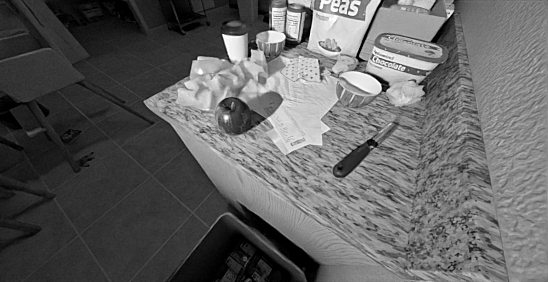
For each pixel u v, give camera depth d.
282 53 0.596
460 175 0.208
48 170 1.264
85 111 1.673
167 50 2.538
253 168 0.306
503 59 0.276
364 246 0.238
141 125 1.568
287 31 0.610
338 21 0.494
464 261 0.154
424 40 0.445
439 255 0.180
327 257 0.494
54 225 1.034
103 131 1.514
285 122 0.378
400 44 0.429
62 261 0.924
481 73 0.312
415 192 0.277
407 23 0.455
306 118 0.387
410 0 0.539
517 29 0.281
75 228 1.027
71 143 1.422
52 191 1.165
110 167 1.289
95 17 3.195
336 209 0.263
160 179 1.235
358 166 0.312
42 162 1.306
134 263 0.924
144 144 1.432
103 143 1.431
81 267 0.909
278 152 0.329
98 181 1.217
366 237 0.240
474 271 0.143
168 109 0.401
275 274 0.902
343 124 0.380
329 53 0.564
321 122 0.382
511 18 0.311
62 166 1.287
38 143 1.418
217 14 3.656
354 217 0.256
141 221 1.057
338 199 0.273
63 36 2.076
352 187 0.286
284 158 0.321
